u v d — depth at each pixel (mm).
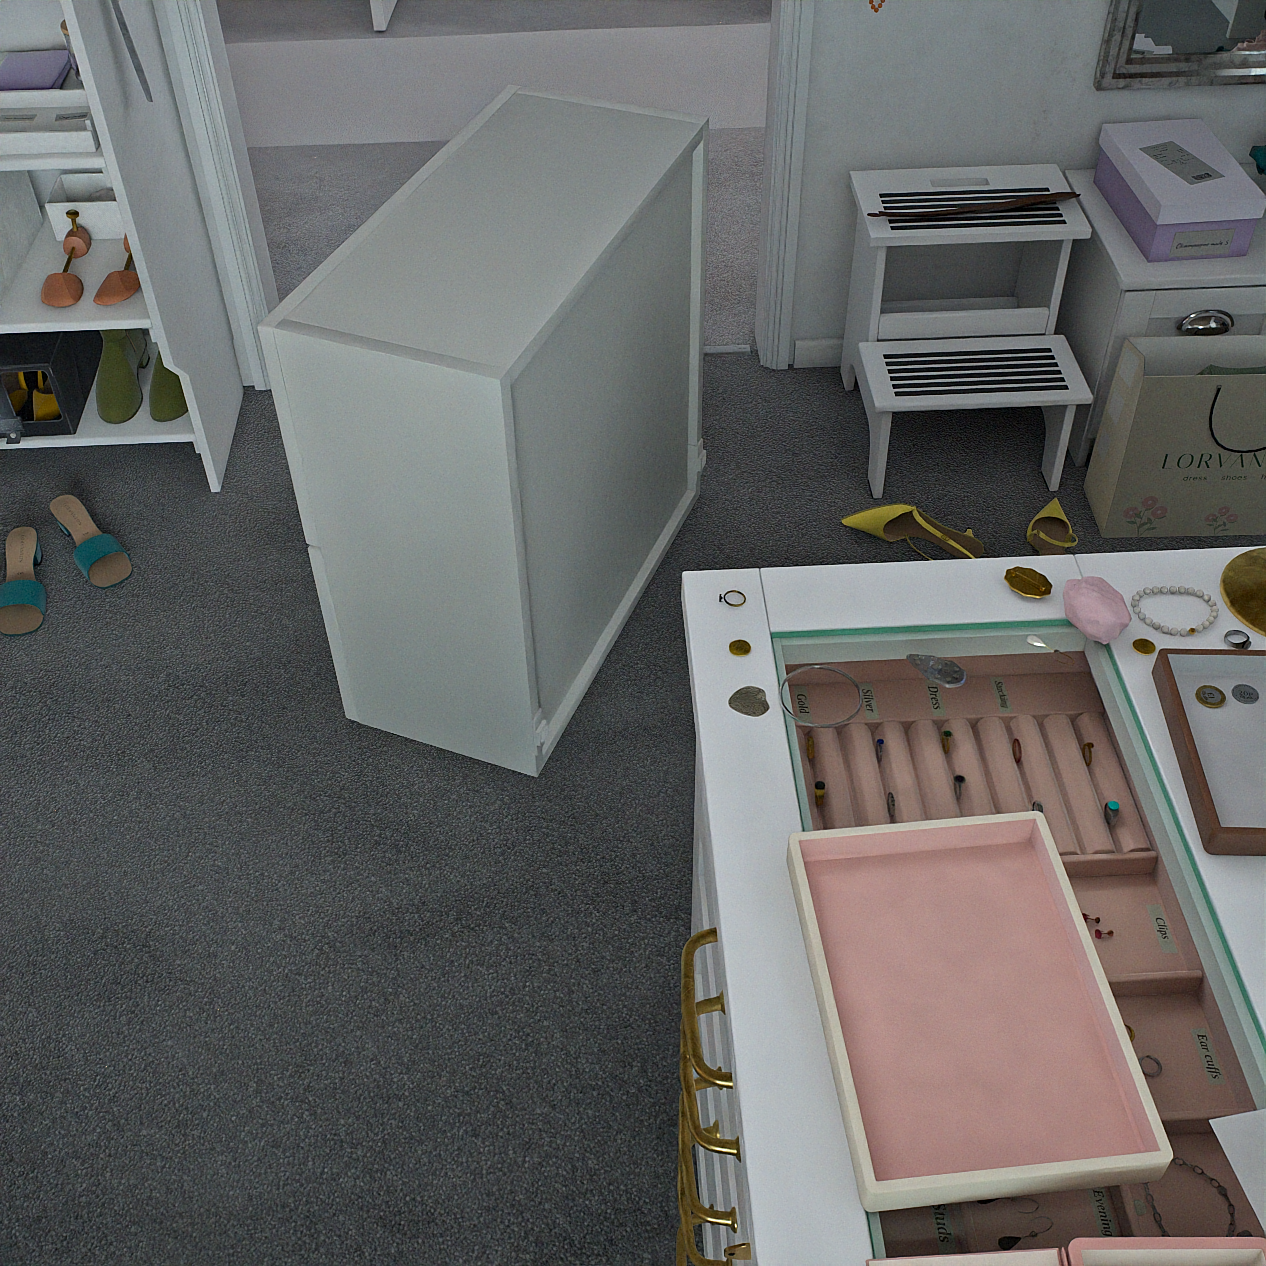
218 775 2338
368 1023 2018
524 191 2126
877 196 2720
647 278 2264
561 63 4217
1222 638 1238
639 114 2299
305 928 2130
